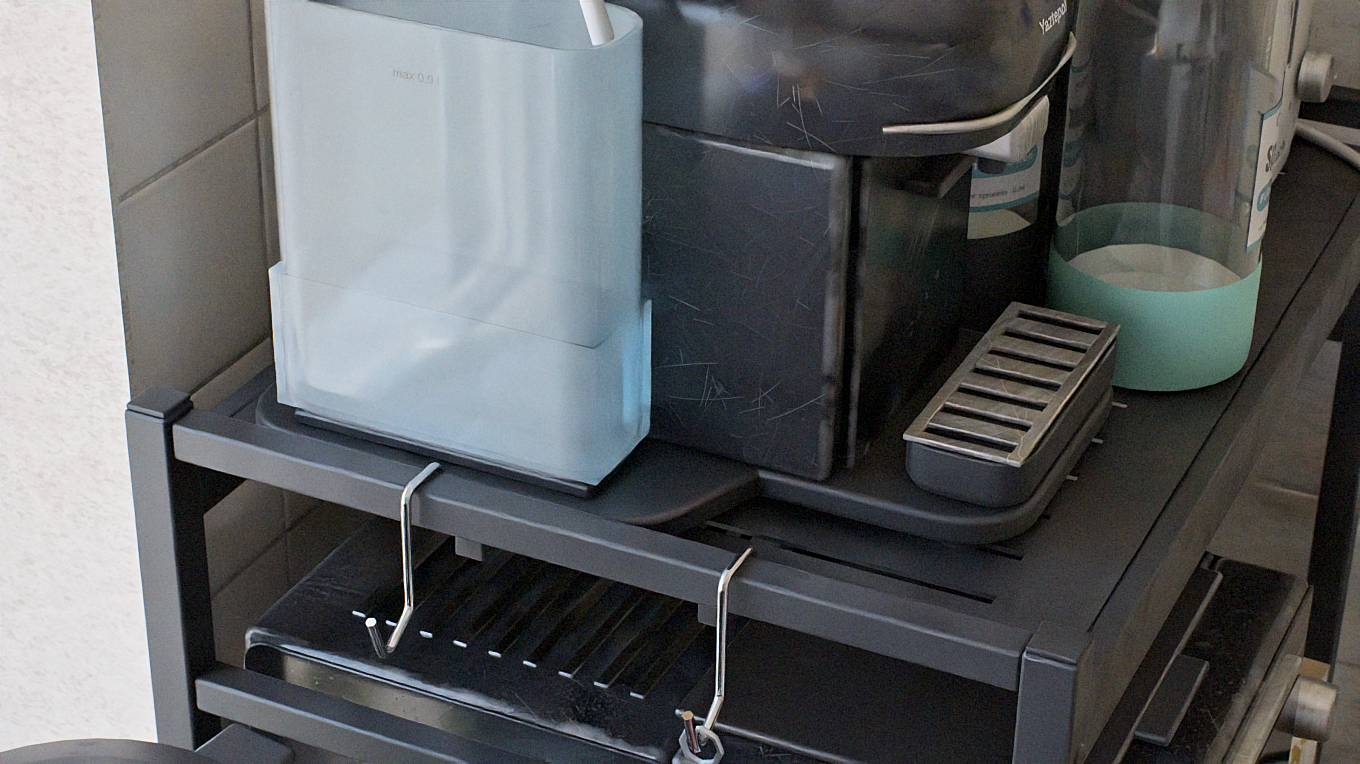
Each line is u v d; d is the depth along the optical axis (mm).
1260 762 1053
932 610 902
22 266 1070
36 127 1033
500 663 1067
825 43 907
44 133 1033
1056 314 1055
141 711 1157
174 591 1041
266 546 1203
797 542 982
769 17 911
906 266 994
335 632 1084
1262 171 1051
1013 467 957
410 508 964
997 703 1039
